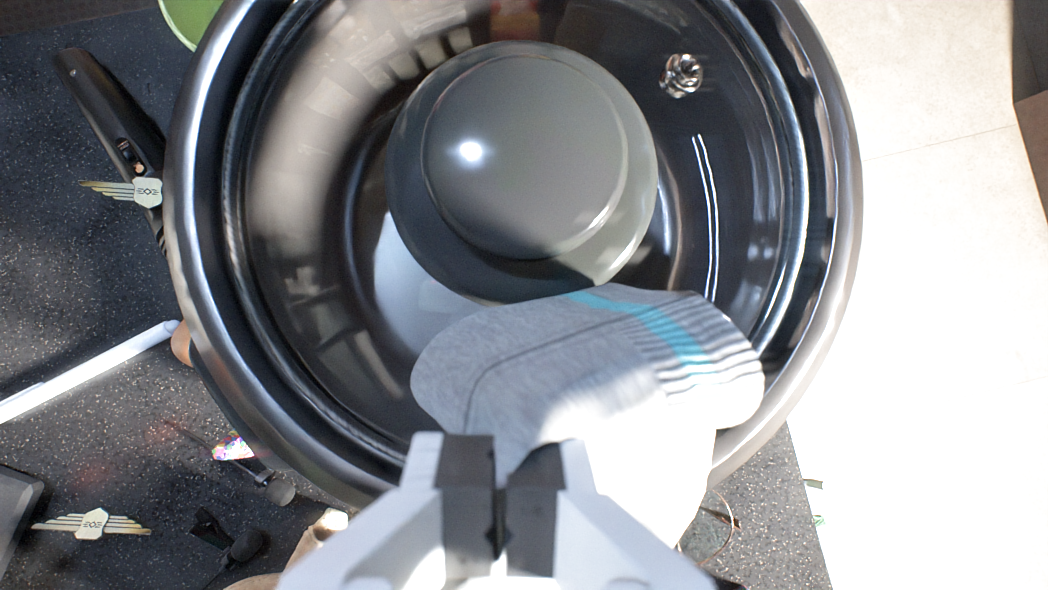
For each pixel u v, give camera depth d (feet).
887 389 4.282
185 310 0.672
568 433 0.311
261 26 0.705
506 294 0.607
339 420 0.672
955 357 4.311
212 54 0.665
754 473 1.277
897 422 4.269
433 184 0.538
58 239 1.262
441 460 0.296
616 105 0.620
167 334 1.224
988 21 4.472
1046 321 4.347
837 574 4.191
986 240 4.370
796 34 0.688
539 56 0.551
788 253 0.730
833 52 4.422
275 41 0.699
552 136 0.532
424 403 0.511
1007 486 4.266
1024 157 4.417
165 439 1.244
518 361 0.379
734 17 0.719
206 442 1.246
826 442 4.245
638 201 0.616
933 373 4.299
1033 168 4.393
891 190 4.372
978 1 4.479
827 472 4.232
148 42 1.293
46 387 1.208
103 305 1.257
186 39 1.104
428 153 0.539
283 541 1.239
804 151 0.706
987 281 4.352
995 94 4.439
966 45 4.456
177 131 0.663
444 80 0.617
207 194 0.685
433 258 0.607
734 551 1.266
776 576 1.266
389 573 0.247
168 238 0.676
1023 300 4.351
